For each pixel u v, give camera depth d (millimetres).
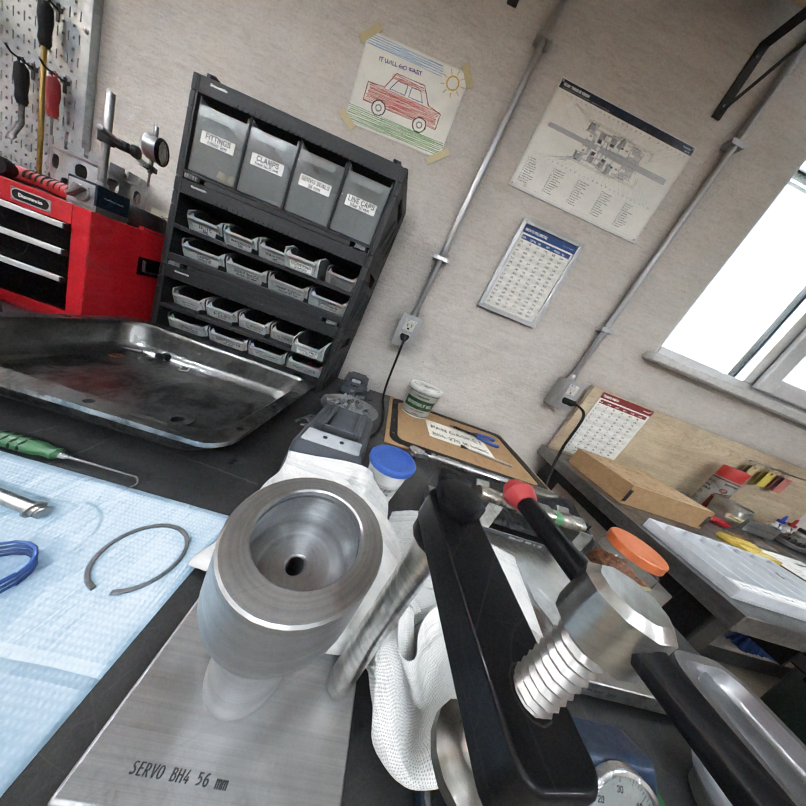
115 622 154
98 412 240
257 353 640
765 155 655
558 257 719
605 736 146
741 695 253
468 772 62
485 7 575
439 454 545
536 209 691
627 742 147
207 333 623
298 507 150
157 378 426
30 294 488
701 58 599
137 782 108
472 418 875
